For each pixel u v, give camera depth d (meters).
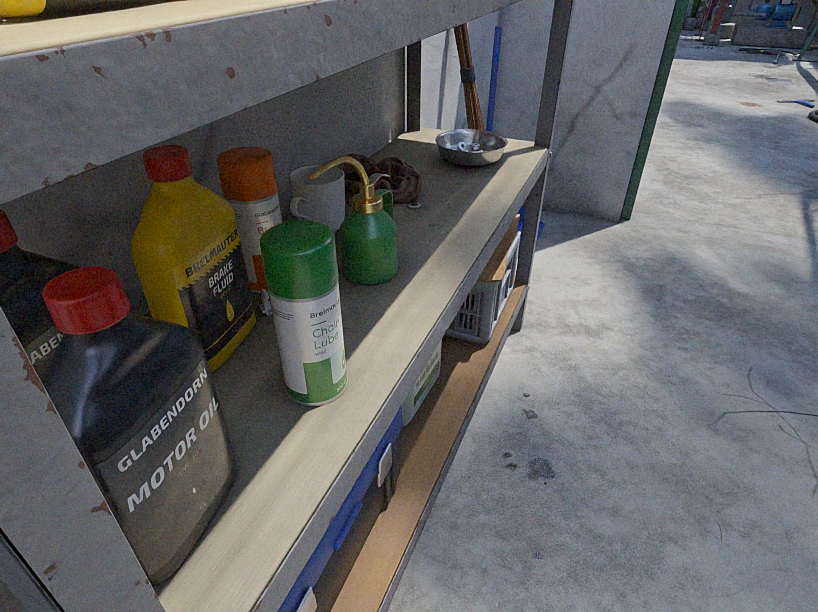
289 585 0.417
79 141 0.175
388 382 0.560
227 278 0.557
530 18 1.804
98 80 0.176
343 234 0.686
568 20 1.036
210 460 0.405
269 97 0.259
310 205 0.780
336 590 0.712
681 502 1.037
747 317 1.541
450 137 1.146
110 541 0.229
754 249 1.877
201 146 0.705
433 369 1.025
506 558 0.942
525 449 1.142
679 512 1.019
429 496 0.863
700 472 1.095
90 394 0.297
